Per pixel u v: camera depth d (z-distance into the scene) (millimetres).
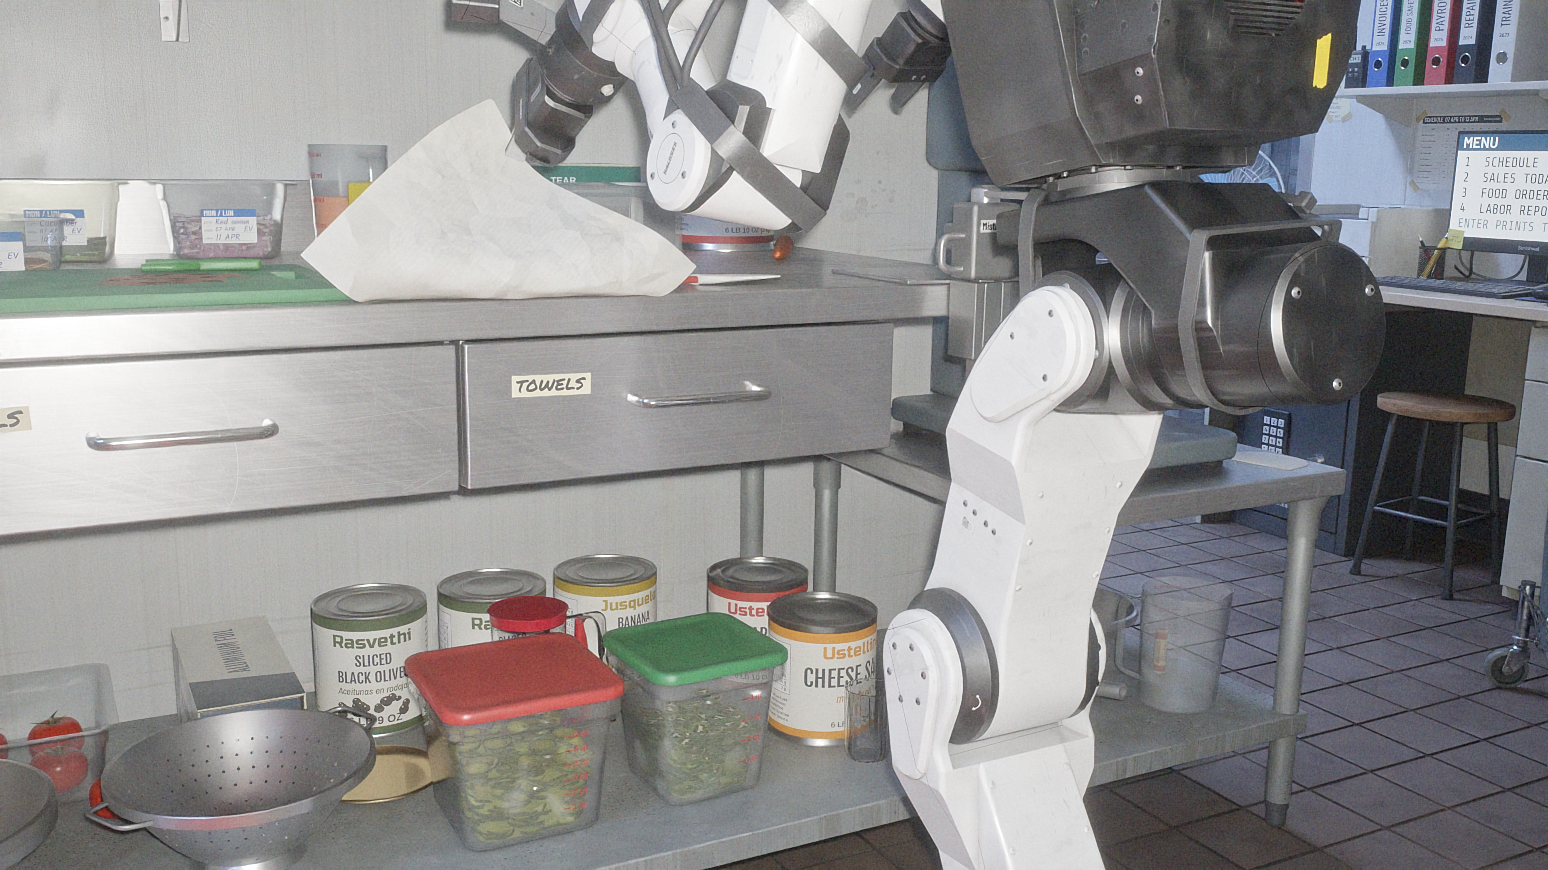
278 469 1320
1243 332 941
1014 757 1278
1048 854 1252
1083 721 1327
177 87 1916
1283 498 2077
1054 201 1096
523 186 1426
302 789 1690
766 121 1022
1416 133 4073
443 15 2067
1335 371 944
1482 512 3594
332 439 1339
